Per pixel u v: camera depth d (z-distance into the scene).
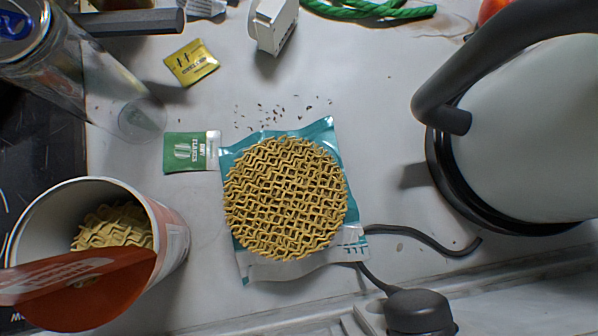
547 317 0.188
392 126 0.322
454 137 0.279
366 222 0.299
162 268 0.217
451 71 0.184
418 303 0.157
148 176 0.305
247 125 0.319
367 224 0.299
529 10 0.133
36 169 0.300
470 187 0.276
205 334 0.257
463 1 0.357
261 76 0.332
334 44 0.342
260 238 0.243
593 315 0.179
